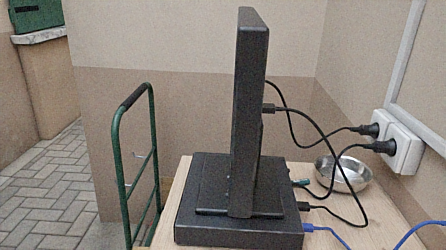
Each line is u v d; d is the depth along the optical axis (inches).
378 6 31.68
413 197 23.86
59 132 114.28
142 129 61.99
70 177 89.09
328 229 21.52
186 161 31.31
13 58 94.12
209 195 22.53
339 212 24.90
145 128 61.85
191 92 58.04
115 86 58.32
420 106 23.62
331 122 44.61
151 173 66.52
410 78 25.18
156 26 53.23
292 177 29.31
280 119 59.41
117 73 57.20
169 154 64.20
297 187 27.86
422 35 23.87
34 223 71.74
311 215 24.45
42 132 107.83
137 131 62.24
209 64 55.56
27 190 82.87
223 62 55.26
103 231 70.26
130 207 70.88
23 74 98.96
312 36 52.51
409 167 23.38
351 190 19.51
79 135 113.59
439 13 21.98
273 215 20.96
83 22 53.57
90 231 70.15
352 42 38.22
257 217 21.15
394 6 28.44
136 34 53.99
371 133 26.99
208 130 61.25
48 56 105.09
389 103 27.22
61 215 74.78
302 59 54.27
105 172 67.04
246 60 12.98
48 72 105.57
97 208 77.26
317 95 52.98
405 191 24.99
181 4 51.48
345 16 41.26
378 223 23.87
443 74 21.20
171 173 66.23
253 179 15.58
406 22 26.25
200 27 52.90
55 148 104.10
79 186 85.31
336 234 21.66
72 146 105.86
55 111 110.98
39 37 96.09
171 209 24.53
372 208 25.50
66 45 115.87
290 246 20.49
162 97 58.80
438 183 21.10
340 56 42.38
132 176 67.13
